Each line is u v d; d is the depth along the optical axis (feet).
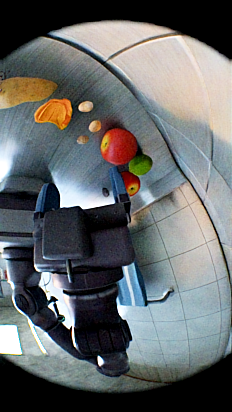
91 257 0.251
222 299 0.549
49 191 0.413
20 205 0.664
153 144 0.862
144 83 0.280
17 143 0.488
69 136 0.622
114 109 0.532
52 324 0.439
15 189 0.653
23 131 0.444
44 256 0.193
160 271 1.191
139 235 1.504
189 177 1.044
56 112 0.438
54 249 0.198
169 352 0.532
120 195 0.345
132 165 0.895
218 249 0.798
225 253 0.697
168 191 1.282
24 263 0.598
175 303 0.925
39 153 0.640
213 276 0.747
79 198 1.303
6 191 0.622
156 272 1.222
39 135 0.525
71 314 0.186
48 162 0.741
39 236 0.286
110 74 0.312
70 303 0.198
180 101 0.220
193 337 0.501
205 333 0.427
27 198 0.737
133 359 0.754
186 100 0.188
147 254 1.365
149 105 0.504
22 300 0.435
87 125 0.592
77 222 0.222
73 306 0.192
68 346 0.312
